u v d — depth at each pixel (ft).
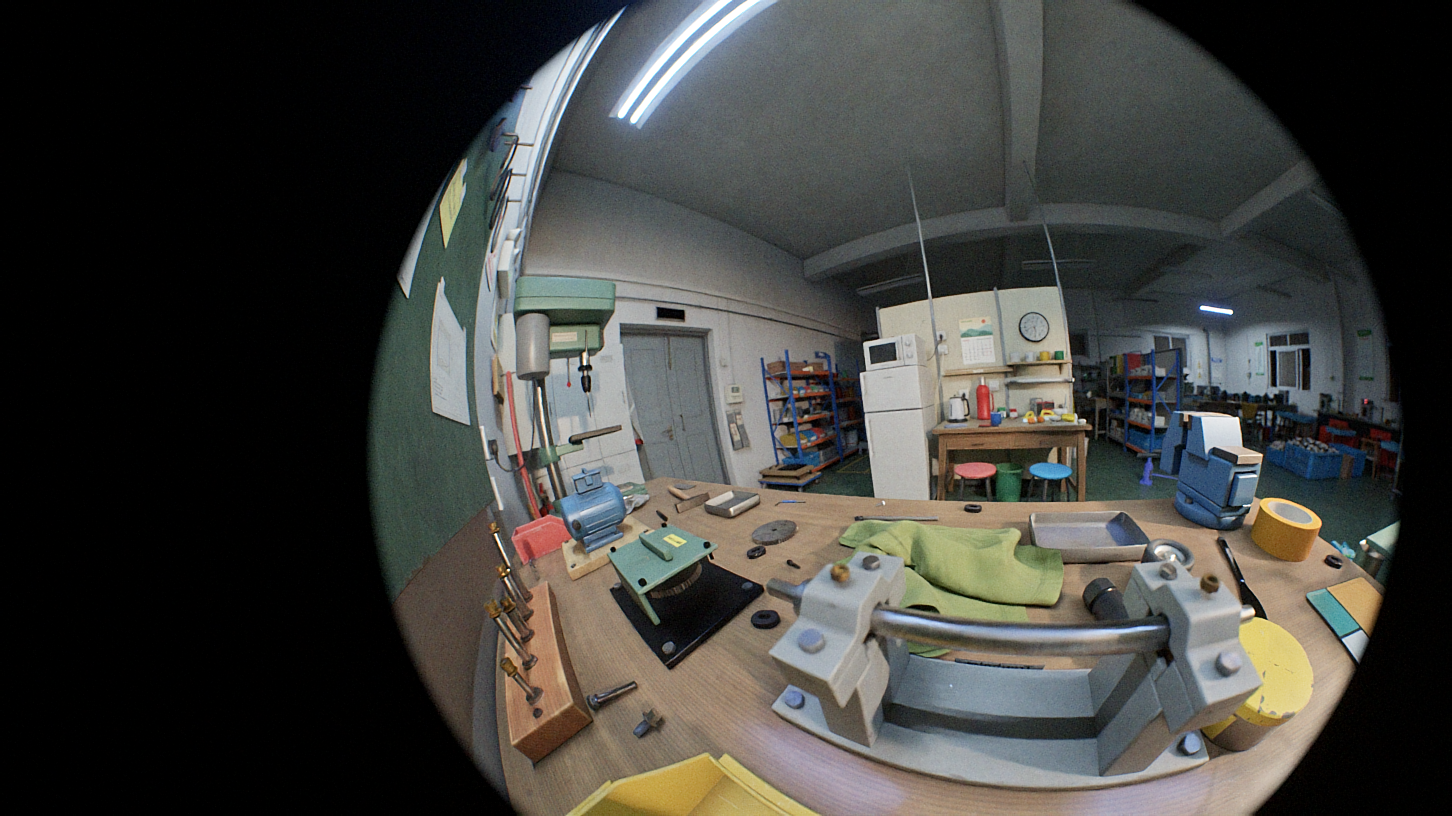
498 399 1.220
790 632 0.327
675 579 0.757
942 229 10.015
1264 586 0.283
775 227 9.254
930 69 2.299
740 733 0.361
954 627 0.320
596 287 1.468
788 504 1.872
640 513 1.812
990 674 0.478
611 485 1.261
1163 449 1.149
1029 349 6.841
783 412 11.071
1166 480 6.226
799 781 0.269
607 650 0.480
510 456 1.546
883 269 15.808
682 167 4.077
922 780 0.274
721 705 0.428
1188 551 0.516
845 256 12.099
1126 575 0.693
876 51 1.760
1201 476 0.807
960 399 7.238
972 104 3.382
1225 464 0.630
